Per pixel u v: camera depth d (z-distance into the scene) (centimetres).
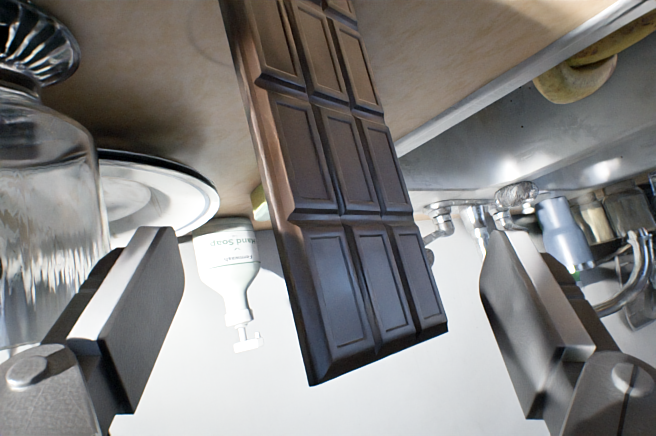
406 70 32.5
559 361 8.2
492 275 11.1
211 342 58.8
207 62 26.2
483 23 29.2
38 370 7.2
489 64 34.8
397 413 74.1
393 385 75.5
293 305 11.9
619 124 65.9
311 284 12.0
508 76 36.9
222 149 37.7
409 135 44.4
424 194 70.7
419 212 83.7
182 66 26.0
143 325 9.5
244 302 55.8
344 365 12.0
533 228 124.1
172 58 25.1
